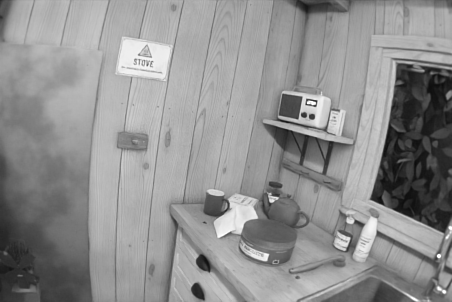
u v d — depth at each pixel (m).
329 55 1.234
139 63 1.043
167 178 1.234
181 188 1.279
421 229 0.813
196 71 1.167
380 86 1.000
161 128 1.163
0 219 0.881
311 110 1.184
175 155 1.224
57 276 1.055
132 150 1.128
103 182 1.102
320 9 1.265
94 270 1.171
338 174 1.187
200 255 1.066
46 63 0.847
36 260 0.992
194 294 1.046
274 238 0.880
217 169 1.347
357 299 0.838
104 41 0.957
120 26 0.968
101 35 0.945
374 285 0.835
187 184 1.288
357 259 0.947
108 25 0.945
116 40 0.977
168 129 1.178
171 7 1.036
